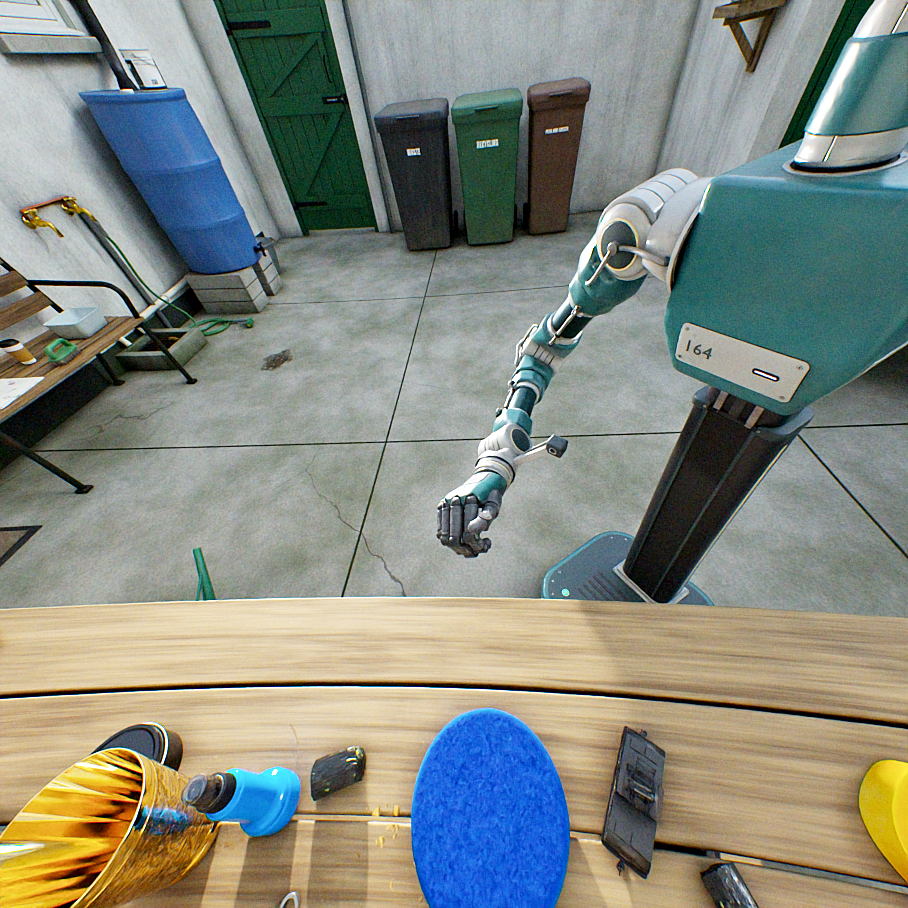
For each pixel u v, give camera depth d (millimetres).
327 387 2470
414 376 2475
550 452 559
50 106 2519
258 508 1814
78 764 342
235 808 346
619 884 370
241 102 3945
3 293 2109
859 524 1510
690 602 1115
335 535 1666
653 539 979
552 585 1177
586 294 616
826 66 2428
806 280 383
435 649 509
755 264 408
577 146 3525
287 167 4286
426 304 3195
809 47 2376
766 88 2555
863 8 2296
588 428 1989
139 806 318
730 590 1370
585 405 2119
